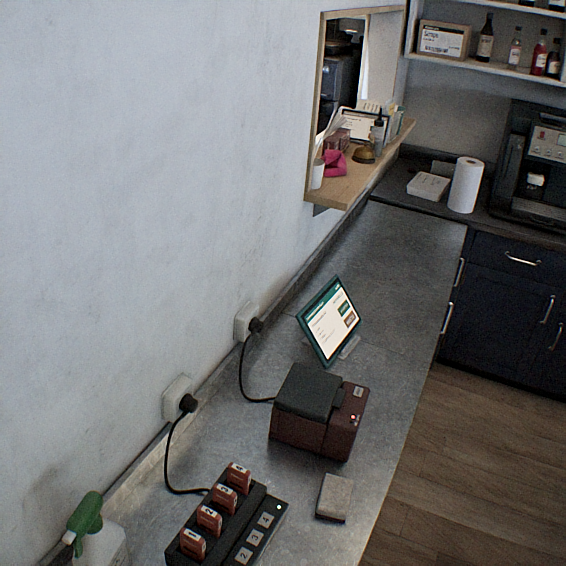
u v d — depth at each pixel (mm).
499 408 2243
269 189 1251
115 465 931
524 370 2221
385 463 1040
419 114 2641
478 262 2165
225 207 1061
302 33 1187
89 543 699
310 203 1586
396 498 1841
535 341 2139
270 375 1301
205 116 895
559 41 1936
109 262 761
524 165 2085
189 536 779
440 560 1575
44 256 636
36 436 702
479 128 2491
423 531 1694
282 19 1069
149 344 929
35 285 633
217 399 1224
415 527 1714
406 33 2342
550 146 1879
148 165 785
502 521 1689
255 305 1309
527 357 2189
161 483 1000
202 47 828
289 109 1234
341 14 1373
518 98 2320
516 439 2059
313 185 1516
